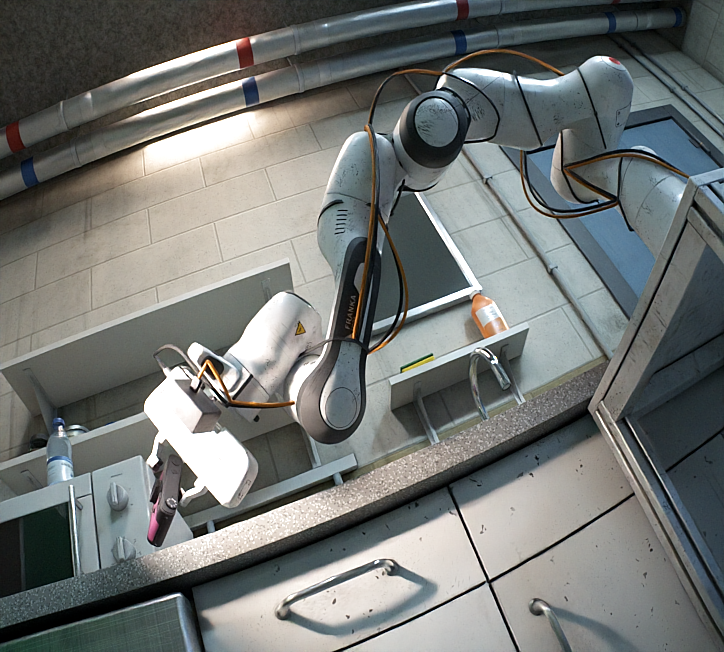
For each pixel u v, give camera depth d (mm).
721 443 772
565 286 1707
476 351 1323
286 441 1471
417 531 743
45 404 1488
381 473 754
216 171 2177
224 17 2132
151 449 1352
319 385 740
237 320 1612
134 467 978
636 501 736
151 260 1901
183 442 769
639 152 778
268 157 2209
